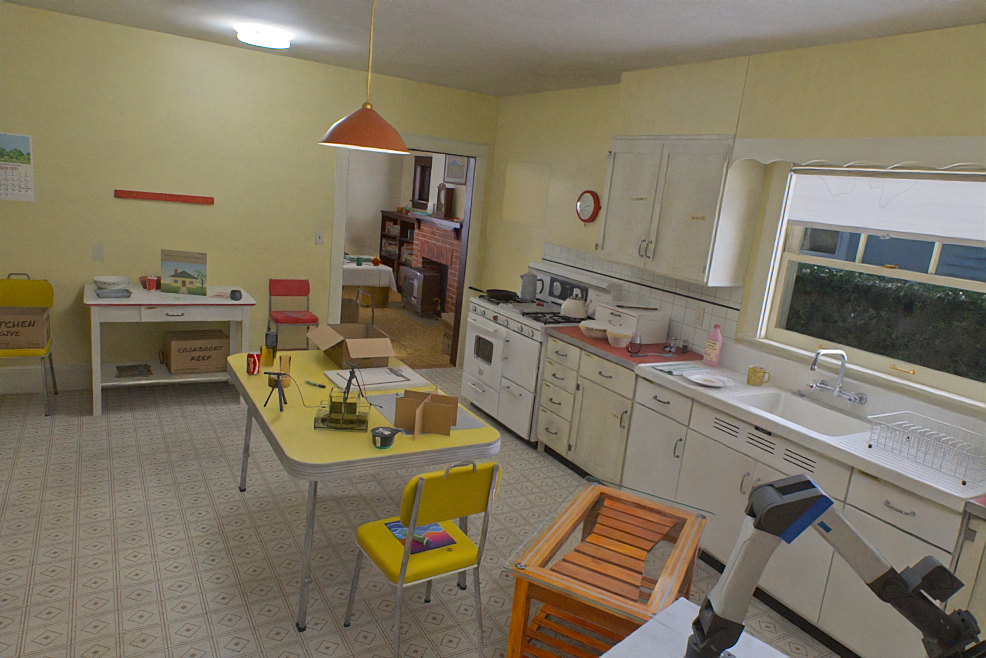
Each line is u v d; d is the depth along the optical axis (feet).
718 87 11.990
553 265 17.854
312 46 15.082
